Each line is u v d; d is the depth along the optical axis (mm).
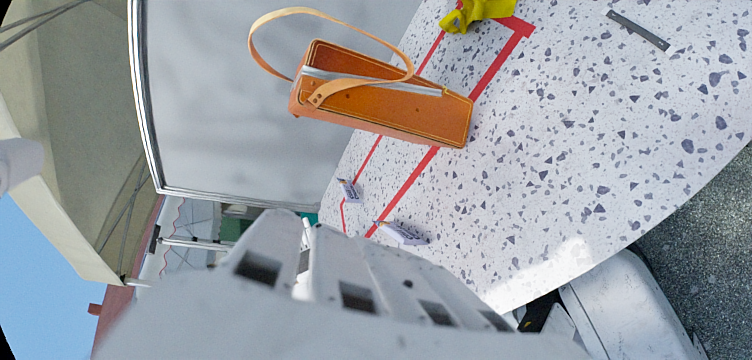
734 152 107
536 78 315
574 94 263
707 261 395
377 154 744
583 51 251
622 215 200
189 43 559
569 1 264
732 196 357
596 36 234
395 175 632
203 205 4100
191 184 952
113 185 1288
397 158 636
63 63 862
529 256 291
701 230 429
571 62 267
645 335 321
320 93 289
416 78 358
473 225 387
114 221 1226
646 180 182
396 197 611
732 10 91
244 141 871
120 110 1427
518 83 343
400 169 615
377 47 732
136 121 1630
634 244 579
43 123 672
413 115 368
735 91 103
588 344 424
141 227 1346
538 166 302
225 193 1047
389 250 101
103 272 898
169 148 789
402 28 700
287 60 693
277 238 57
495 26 392
